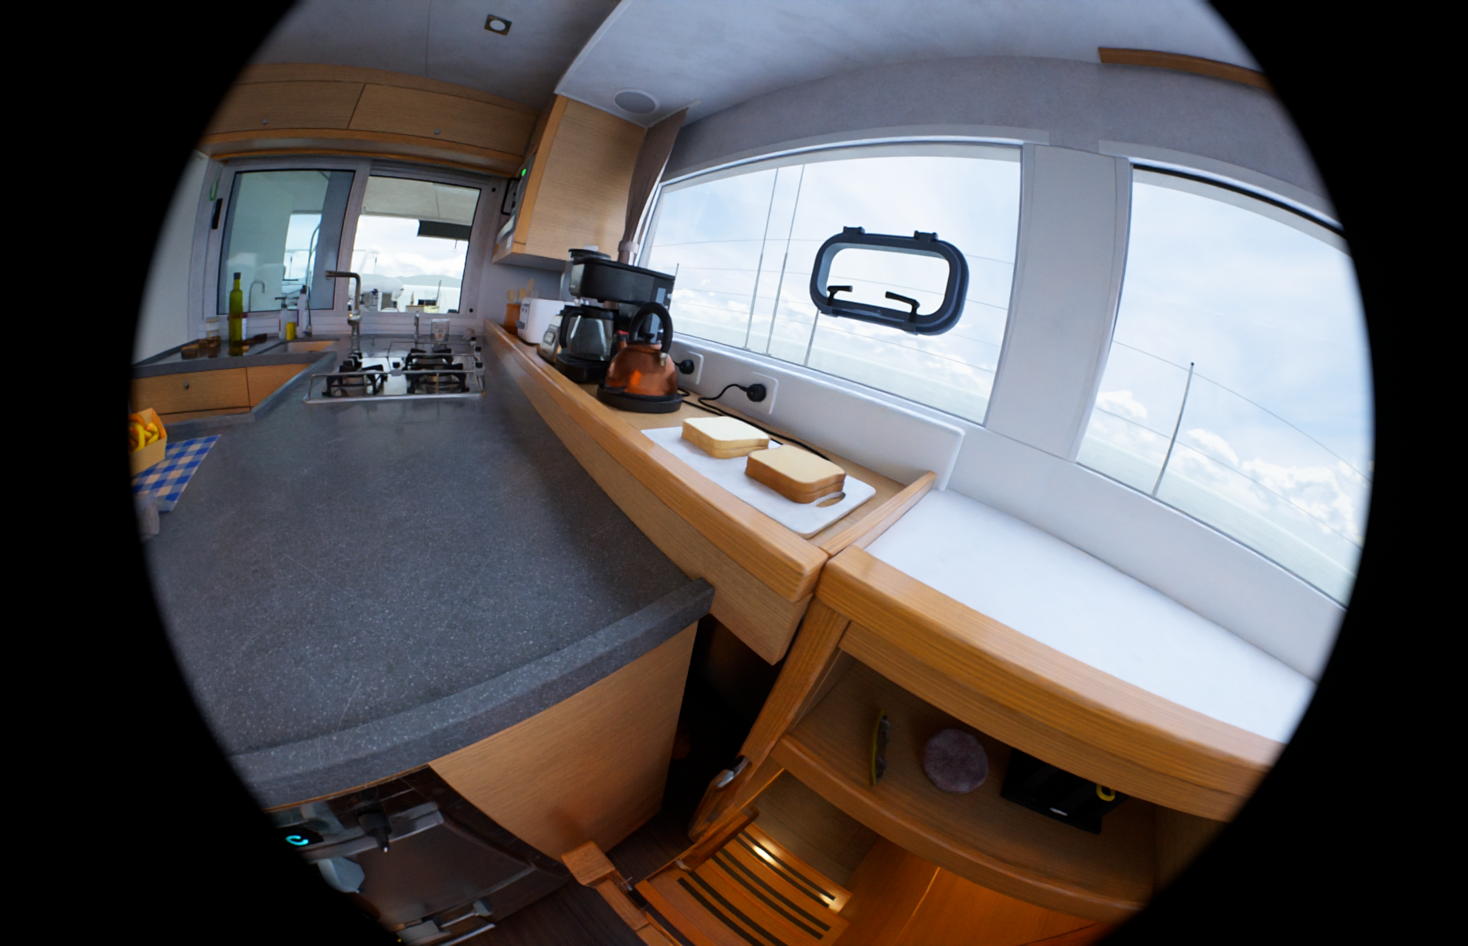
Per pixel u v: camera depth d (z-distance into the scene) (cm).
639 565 31.3
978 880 11.0
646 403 61.6
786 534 25.9
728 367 81.4
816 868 73.0
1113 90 21.5
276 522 13.3
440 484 32.0
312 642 8.8
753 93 73.3
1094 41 17.3
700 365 86.9
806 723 32.9
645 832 48.2
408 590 17.8
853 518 40.0
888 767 26.9
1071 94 27.7
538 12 41.6
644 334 64.9
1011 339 45.4
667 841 47.1
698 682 102.4
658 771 39.4
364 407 41.0
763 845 75.6
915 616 19.0
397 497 26.5
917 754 28.3
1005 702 14.2
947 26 32.4
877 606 20.6
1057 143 33.0
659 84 71.8
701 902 37.3
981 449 49.9
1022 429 45.1
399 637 14.0
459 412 52.5
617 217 109.5
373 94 41.8
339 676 8.6
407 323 111.4
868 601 21.1
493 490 35.0
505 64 61.2
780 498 39.3
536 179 83.1
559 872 24.3
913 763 27.1
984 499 49.6
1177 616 19.4
